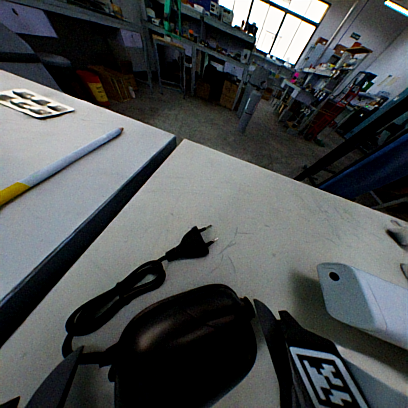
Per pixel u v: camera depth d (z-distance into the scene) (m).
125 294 0.076
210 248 0.116
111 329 0.073
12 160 0.117
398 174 0.571
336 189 0.652
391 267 0.164
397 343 0.067
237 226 0.139
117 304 0.072
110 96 1.674
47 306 0.071
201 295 0.078
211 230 0.128
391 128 1.008
